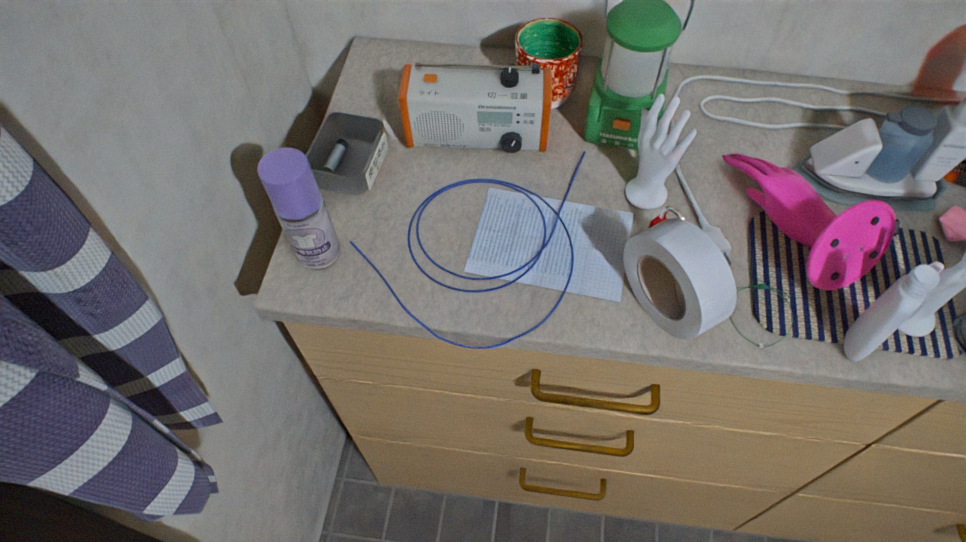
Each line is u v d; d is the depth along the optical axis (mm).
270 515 1086
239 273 875
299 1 921
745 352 679
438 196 792
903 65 872
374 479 1447
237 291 876
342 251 750
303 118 1036
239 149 837
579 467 1081
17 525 508
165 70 660
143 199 649
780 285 716
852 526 1175
